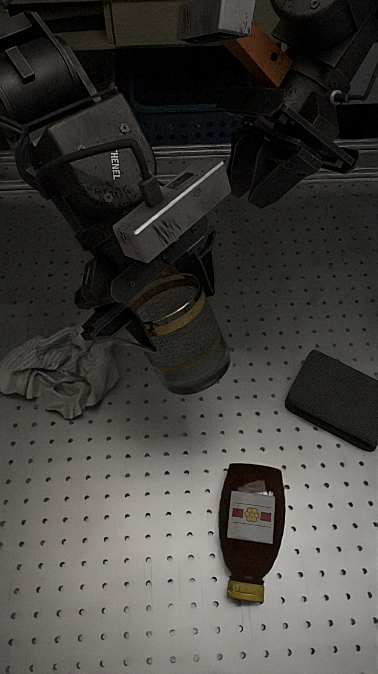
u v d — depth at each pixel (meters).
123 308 0.417
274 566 0.586
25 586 0.575
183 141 1.775
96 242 0.402
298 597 0.570
